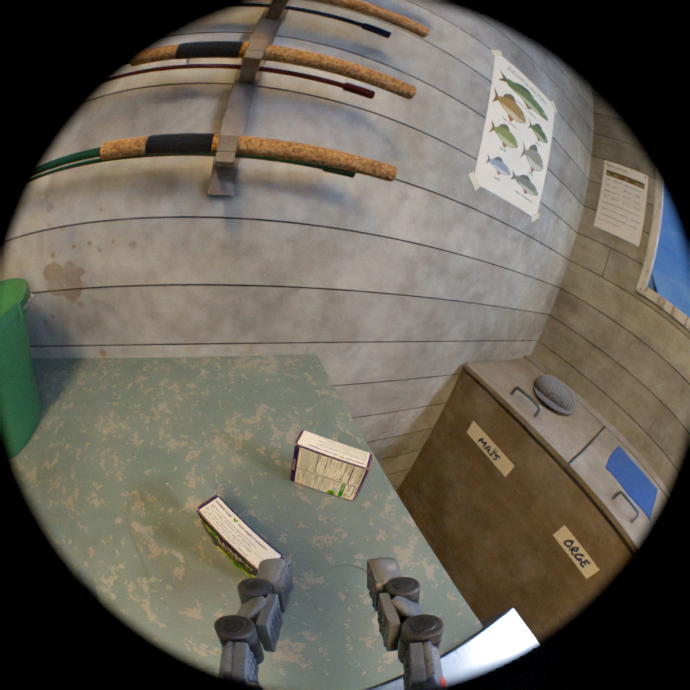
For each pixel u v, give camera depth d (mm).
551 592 413
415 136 446
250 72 248
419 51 334
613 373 686
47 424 250
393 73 357
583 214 740
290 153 311
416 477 1047
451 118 441
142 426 336
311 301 557
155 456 303
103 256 349
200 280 451
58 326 352
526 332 931
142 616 119
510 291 775
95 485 225
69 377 348
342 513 309
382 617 61
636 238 548
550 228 713
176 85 251
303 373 550
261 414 430
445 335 753
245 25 219
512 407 669
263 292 510
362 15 258
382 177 376
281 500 308
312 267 522
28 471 168
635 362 601
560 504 496
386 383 758
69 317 359
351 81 350
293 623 175
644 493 374
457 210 567
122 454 283
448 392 901
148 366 449
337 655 147
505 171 550
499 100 435
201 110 299
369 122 406
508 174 558
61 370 351
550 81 415
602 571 299
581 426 636
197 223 400
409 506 1075
